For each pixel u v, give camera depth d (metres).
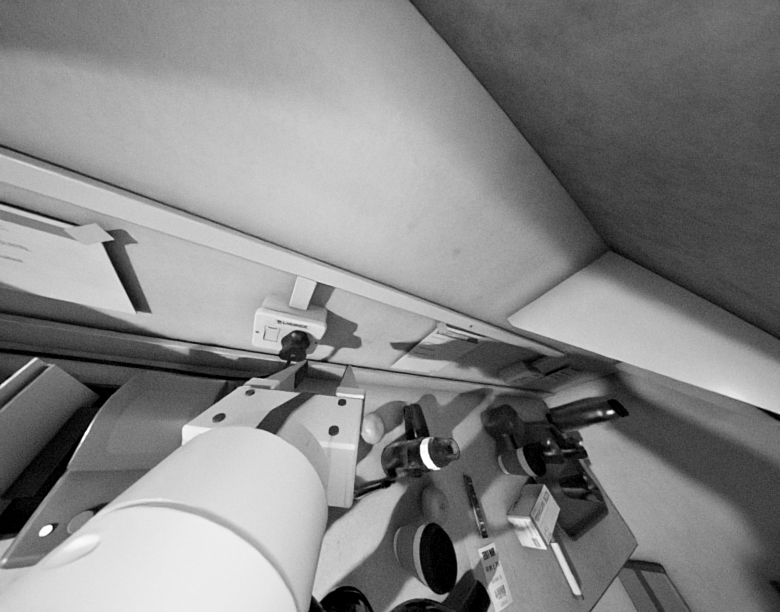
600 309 0.240
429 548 0.248
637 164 0.096
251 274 0.226
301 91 0.122
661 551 0.557
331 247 0.211
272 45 0.107
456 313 0.305
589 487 0.554
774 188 0.061
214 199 0.163
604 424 0.747
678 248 0.136
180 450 0.064
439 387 0.581
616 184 0.123
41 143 0.122
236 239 0.174
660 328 0.194
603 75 0.070
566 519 0.504
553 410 0.900
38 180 0.124
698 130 0.063
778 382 0.134
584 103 0.086
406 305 0.270
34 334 0.238
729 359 0.155
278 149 0.143
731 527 0.477
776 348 0.138
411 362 0.440
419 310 0.282
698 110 0.058
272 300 0.246
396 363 0.435
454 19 0.090
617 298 0.229
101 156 0.133
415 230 0.206
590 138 0.103
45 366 0.181
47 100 0.109
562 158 0.139
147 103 0.117
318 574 0.249
